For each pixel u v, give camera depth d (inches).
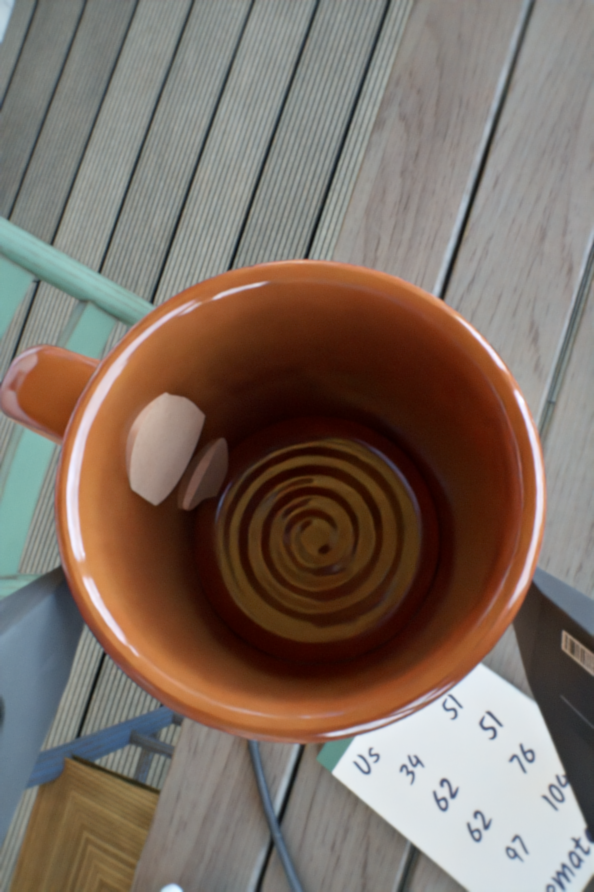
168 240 55.92
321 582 7.54
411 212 17.30
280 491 7.82
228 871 16.33
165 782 17.26
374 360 5.57
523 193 16.43
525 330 15.92
